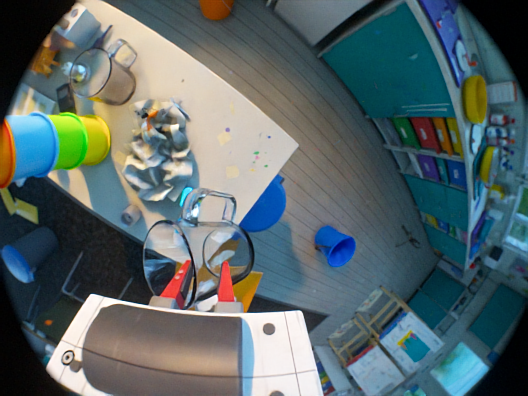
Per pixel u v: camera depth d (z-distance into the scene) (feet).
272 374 0.173
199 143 1.041
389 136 4.034
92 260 3.260
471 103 1.462
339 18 1.983
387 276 7.071
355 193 4.690
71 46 0.527
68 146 0.523
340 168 4.276
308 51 3.073
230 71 2.885
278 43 2.878
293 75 3.207
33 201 2.297
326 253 4.149
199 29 2.403
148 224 1.113
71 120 0.543
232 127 1.063
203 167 1.100
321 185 4.289
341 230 5.013
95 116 0.756
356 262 5.817
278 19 2.665
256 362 0.187
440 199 3.927
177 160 0.982
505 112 1.736
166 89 0.865
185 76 0.870
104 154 0.856
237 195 1.228
